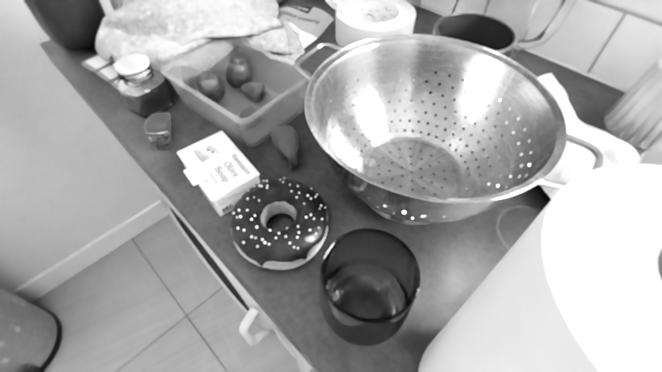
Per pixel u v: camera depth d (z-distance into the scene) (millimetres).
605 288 111
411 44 403
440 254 367
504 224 390
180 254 1377
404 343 313
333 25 663
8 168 968
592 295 109
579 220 126
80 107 1013
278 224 391
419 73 424
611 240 121
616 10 493
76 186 1141
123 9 528
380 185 267
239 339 1181
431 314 329
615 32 508
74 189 1142
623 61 519
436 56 408
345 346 312
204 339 1182
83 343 1172
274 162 448
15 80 867
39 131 972
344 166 276
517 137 366
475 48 387
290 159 419
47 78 914
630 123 450
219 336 1186
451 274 354
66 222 1189
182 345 1168
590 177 139
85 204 1201
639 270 114
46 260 1216
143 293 1280
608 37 517
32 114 937
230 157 407
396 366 302
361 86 417
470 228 387
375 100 433
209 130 485
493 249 371
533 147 337
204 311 1239
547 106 330
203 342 1174
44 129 978
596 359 99
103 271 1333
